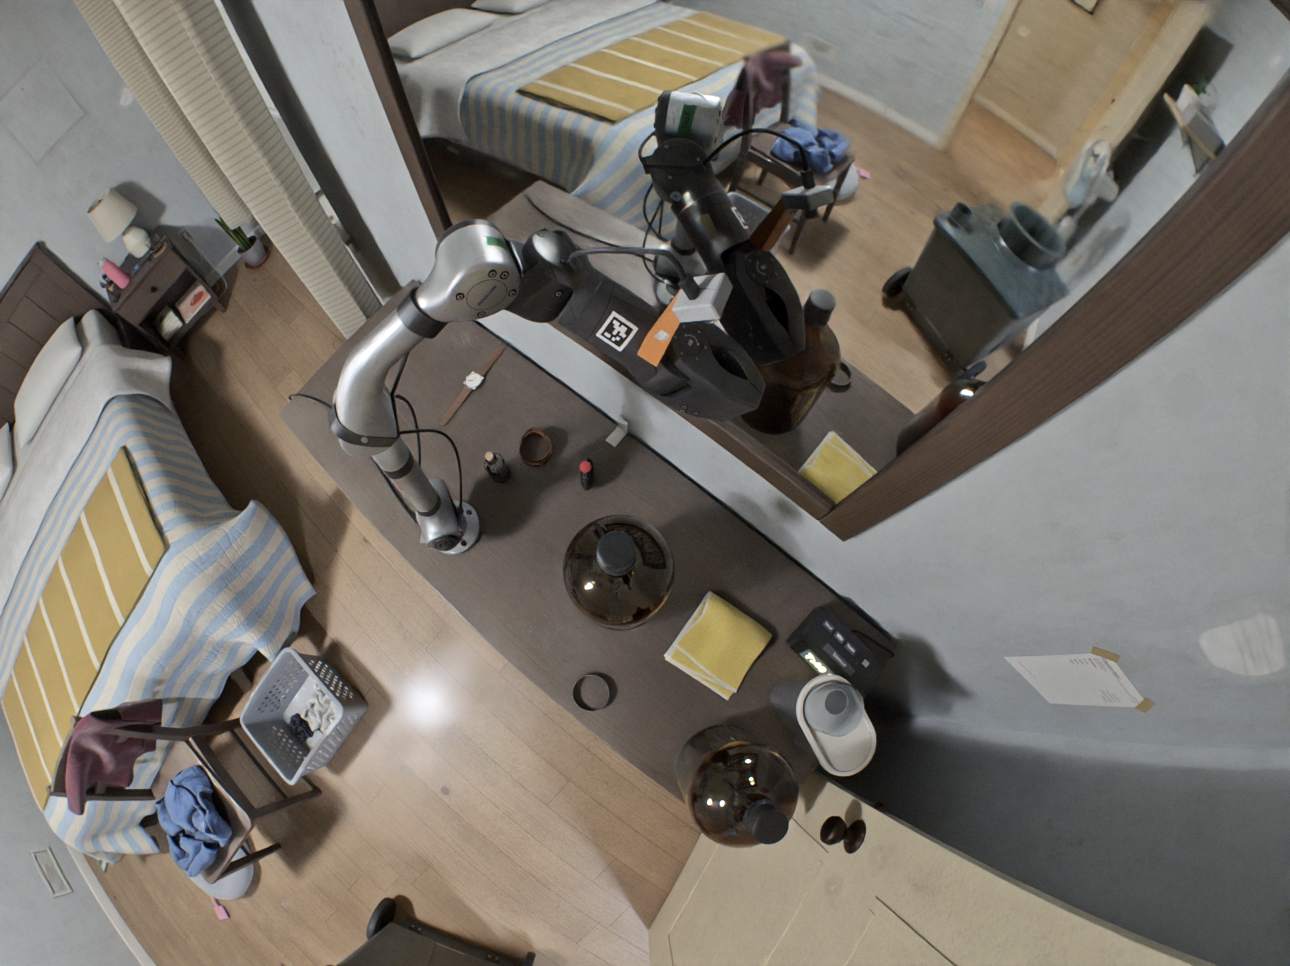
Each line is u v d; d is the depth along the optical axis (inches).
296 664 59.08
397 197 31.33
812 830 32.49
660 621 34.94
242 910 50.19
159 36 13.48
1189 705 12.59
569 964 51.59
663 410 32.27
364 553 68.85
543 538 36.64
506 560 36.17
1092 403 10.22
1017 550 17.32
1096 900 13.07
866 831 25.86
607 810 58.99
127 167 49.87
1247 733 9.42
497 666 64.55
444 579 35.73
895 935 17.27
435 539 31.50
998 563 18.95
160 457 50.26
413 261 41.04
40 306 47.37
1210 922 5.84
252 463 73.19
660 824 58.39
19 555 41.59
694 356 17.88
